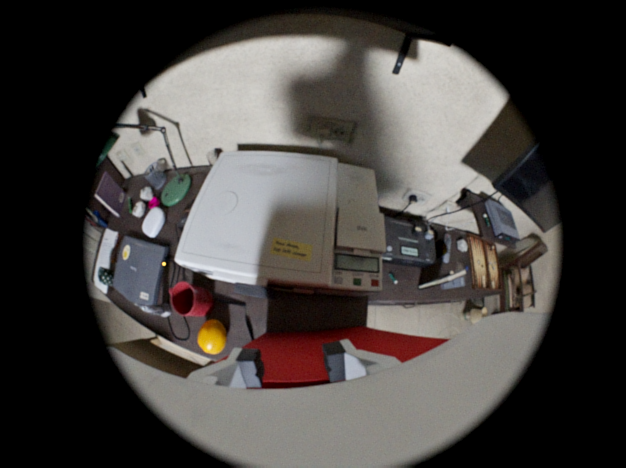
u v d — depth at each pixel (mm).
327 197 365
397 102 324
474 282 714
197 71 198
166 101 245
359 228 344
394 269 708
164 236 432
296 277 297
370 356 63
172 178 519
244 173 366
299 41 185
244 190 348
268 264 299
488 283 729
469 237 816
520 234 747
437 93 256
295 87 315
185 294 350
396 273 702
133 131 276
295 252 312
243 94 318
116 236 355
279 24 129
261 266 296
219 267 283
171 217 460
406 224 689
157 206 461
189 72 189
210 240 299
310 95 339
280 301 423
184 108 303
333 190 374
